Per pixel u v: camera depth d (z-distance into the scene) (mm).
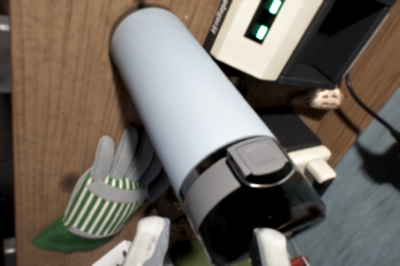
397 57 513
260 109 522
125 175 454
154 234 134
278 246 134
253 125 214
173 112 227
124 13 315
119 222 472
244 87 456
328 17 410
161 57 261
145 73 261
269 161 181
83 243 516
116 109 404
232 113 217
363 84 563
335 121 613
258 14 331
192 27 371
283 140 475
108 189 432
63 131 392
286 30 337
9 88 406
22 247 506
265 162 181
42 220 483
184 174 205
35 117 363
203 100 224
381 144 562
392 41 518
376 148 569
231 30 345
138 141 458
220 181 187
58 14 302
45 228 490
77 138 408
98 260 623
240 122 211
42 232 486
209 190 189
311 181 511
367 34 393
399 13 507
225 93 233
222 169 190
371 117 556
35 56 318
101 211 444
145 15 303
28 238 497
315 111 602
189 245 729
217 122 210
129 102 405
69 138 403
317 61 450
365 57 554
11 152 1412
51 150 403
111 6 317
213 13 371
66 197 472
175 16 323
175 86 238
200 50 278
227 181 185
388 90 527
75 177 453
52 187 447
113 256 610
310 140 488
